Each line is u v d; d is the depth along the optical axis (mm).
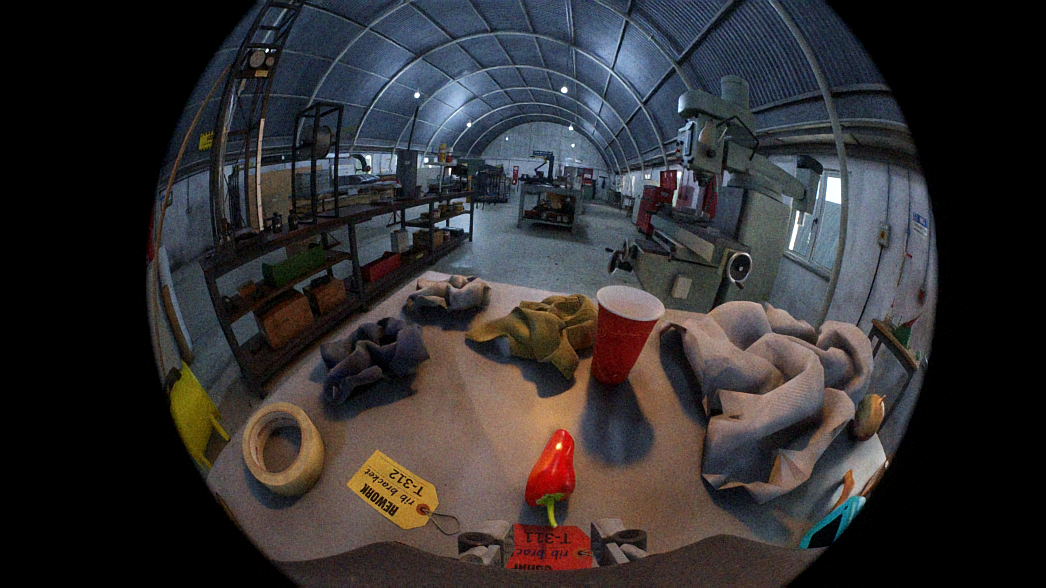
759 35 838
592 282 2595
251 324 968
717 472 147
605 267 3105
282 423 121
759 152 2294
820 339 242
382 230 3761
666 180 5276
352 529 73
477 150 16047
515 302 460
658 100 4042
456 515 120
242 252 497
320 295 1172
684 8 1363
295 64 1917
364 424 175
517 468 173
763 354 267
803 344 225
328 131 926
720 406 213
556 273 2721
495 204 7923
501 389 263
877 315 541
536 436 209
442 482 146
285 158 3337
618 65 4195
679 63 2490
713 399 219
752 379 221
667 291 1395
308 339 999
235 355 577
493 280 2369
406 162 1934
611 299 300
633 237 5308
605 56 4189
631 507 136
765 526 67
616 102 6350
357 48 3006
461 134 12163
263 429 95
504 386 268
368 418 183
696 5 1174
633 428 221
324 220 1090
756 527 73
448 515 118
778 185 1037
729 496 121
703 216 1304
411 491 129
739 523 87
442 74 6346
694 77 2438
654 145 5818
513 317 348
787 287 1851
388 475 135
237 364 619
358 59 3399
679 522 112
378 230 3745
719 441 163
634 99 5110
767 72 1130
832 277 1066
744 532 75
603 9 2471
